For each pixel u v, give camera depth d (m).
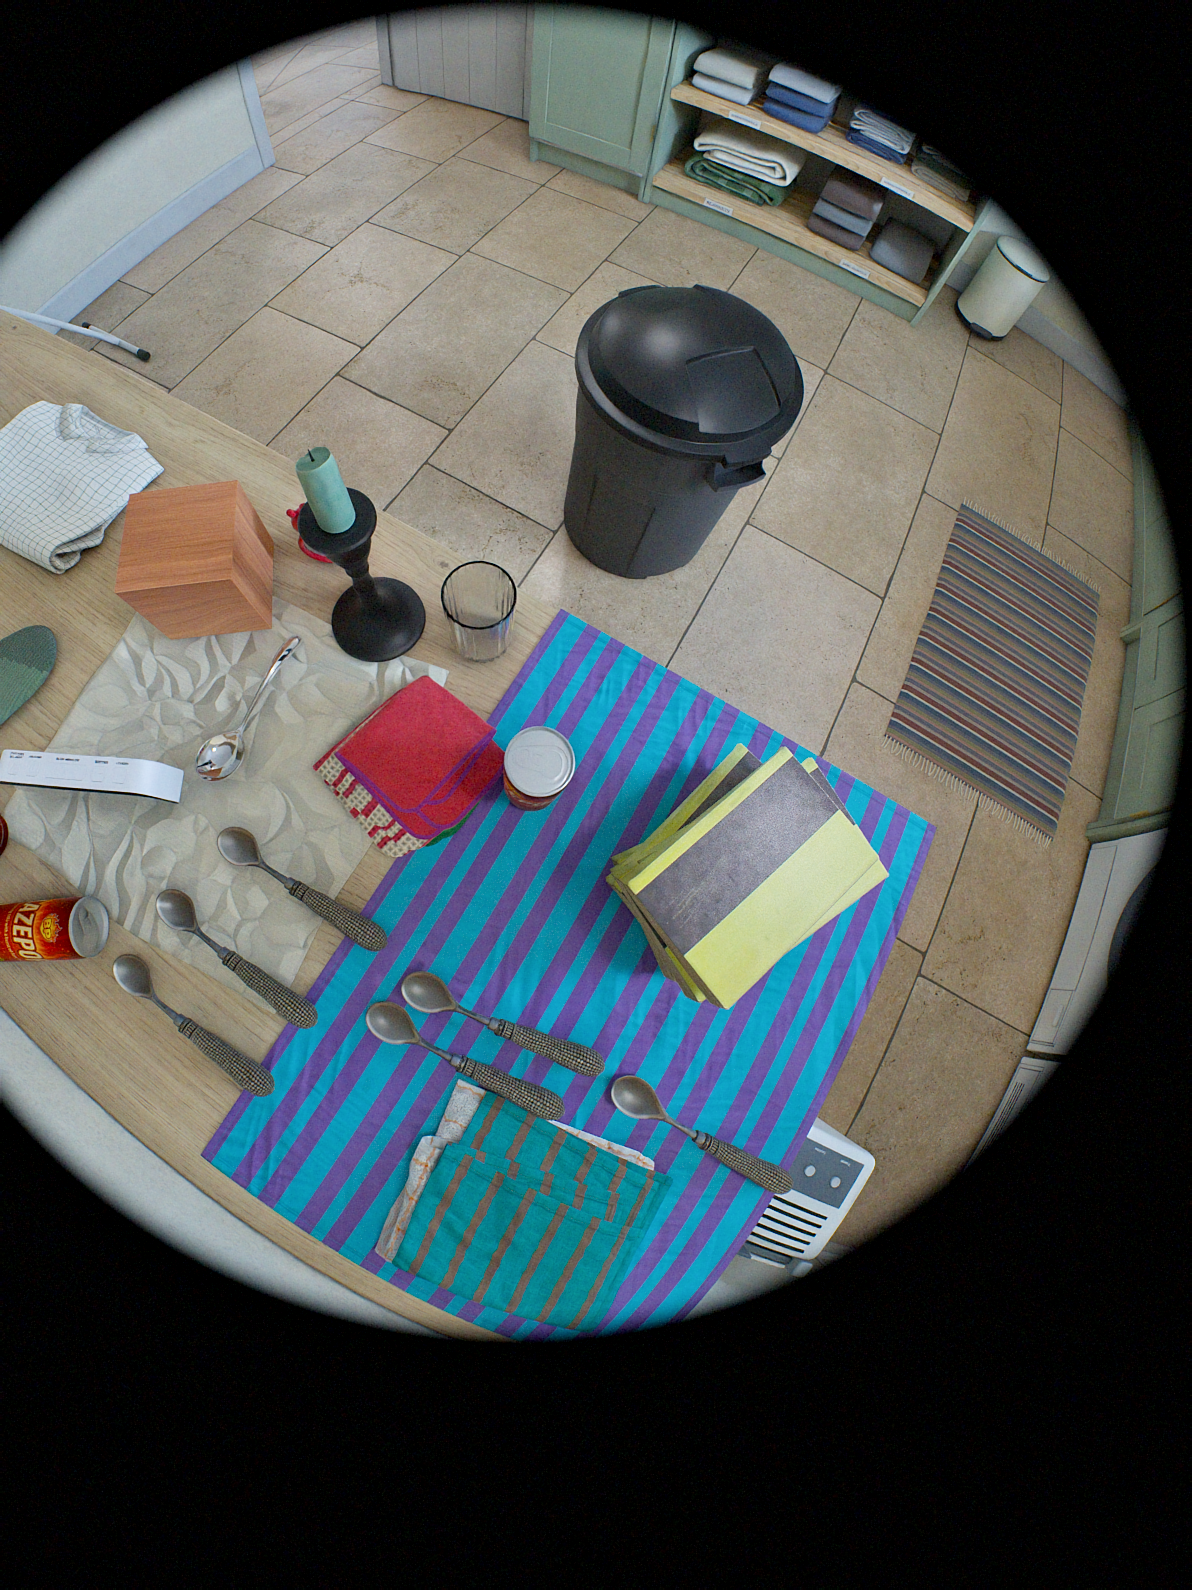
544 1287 0.383
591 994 0.484
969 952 1.300
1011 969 1.284
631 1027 0.475
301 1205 0.419
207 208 2.136
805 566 1.640
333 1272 0.400
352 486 1.684
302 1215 0.416
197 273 1.999
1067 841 1.392
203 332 1.890
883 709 1.504
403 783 0.503
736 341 1.054
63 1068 0.443
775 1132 0.447
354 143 2.315
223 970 0.480
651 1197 0.424
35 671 0.549
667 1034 0.474
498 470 1.716
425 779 0.505
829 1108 1.185
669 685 0.577
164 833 0.517
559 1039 0.459
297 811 0.528
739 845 0.413
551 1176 0.419
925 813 1.414
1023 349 2.032
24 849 0.505
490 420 1.778
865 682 1.528
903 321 2.023
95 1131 0.403
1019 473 1.801
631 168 2.075
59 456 0.641
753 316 1.106
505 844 0.523
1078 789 1.441
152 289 1.971
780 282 2.056
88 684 0.559
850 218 1.882
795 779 0.428
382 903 0.503
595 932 0.500
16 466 0.635
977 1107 1.170
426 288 1.975
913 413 1.861
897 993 1.270
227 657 0.575
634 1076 0.455
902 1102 1.185
